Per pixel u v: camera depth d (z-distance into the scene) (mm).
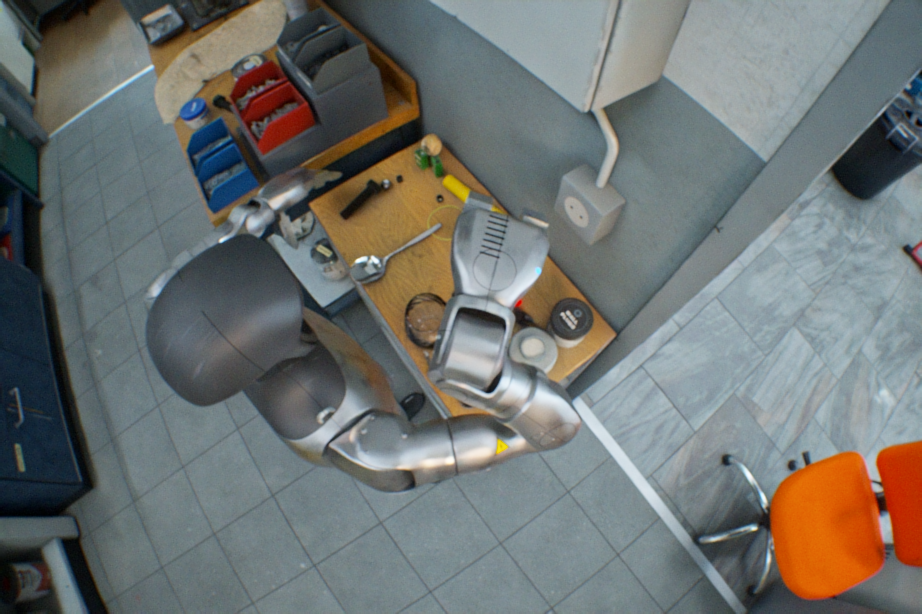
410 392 1571
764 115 318
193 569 1297
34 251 1834
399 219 882
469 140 868
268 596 1279
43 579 1064
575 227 632
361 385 462
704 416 1527
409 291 821
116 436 1476
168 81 990
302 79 777
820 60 245
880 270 1780
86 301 1711
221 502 1400
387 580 1319
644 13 287
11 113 1868
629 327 745
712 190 426
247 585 1290
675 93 389
